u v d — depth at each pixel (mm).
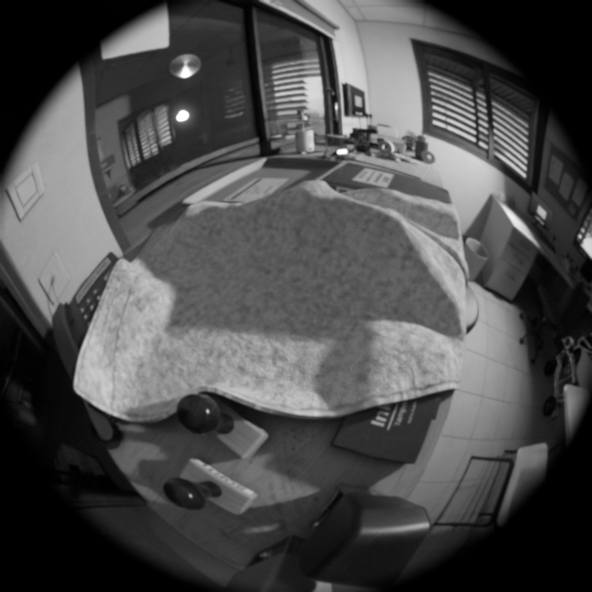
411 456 101
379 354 162
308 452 130
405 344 165
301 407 143
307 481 111
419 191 390
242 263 279
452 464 522
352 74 854
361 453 113
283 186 464
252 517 81
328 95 862
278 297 235
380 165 588
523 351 799
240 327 212
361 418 133
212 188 486
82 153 131
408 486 88
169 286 243
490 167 992
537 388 459
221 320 219
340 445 120
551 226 552
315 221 243
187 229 313
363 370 156
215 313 226
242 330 209
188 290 252
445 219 305
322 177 426
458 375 145
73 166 127
